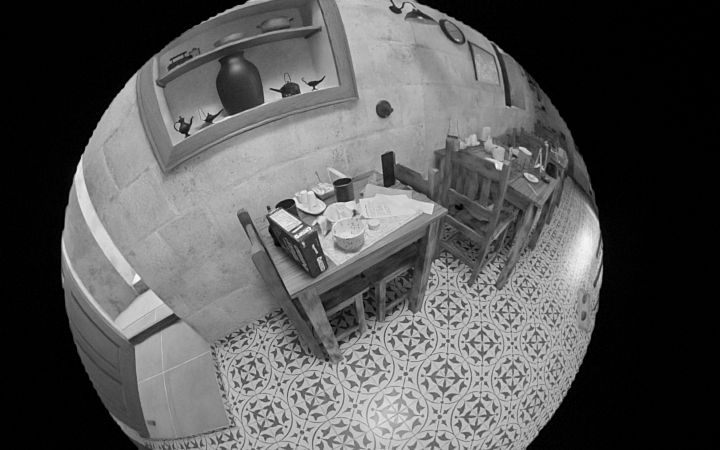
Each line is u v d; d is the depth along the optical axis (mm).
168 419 935
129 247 763
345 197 895
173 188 760
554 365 767
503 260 1475
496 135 1553
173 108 687
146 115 494
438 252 1579
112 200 601
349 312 1468
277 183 998
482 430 738
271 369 1268
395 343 1255
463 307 1307
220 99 713
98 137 357
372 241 769
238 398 1145
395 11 544
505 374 918
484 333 1144
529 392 756
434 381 1039
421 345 1208
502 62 925
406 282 1545
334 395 1103
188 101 709
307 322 966
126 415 673
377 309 1293
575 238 1357
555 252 1357
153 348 1371
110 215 625
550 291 1148
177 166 719
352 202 878
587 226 1370
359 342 1306
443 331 1233
